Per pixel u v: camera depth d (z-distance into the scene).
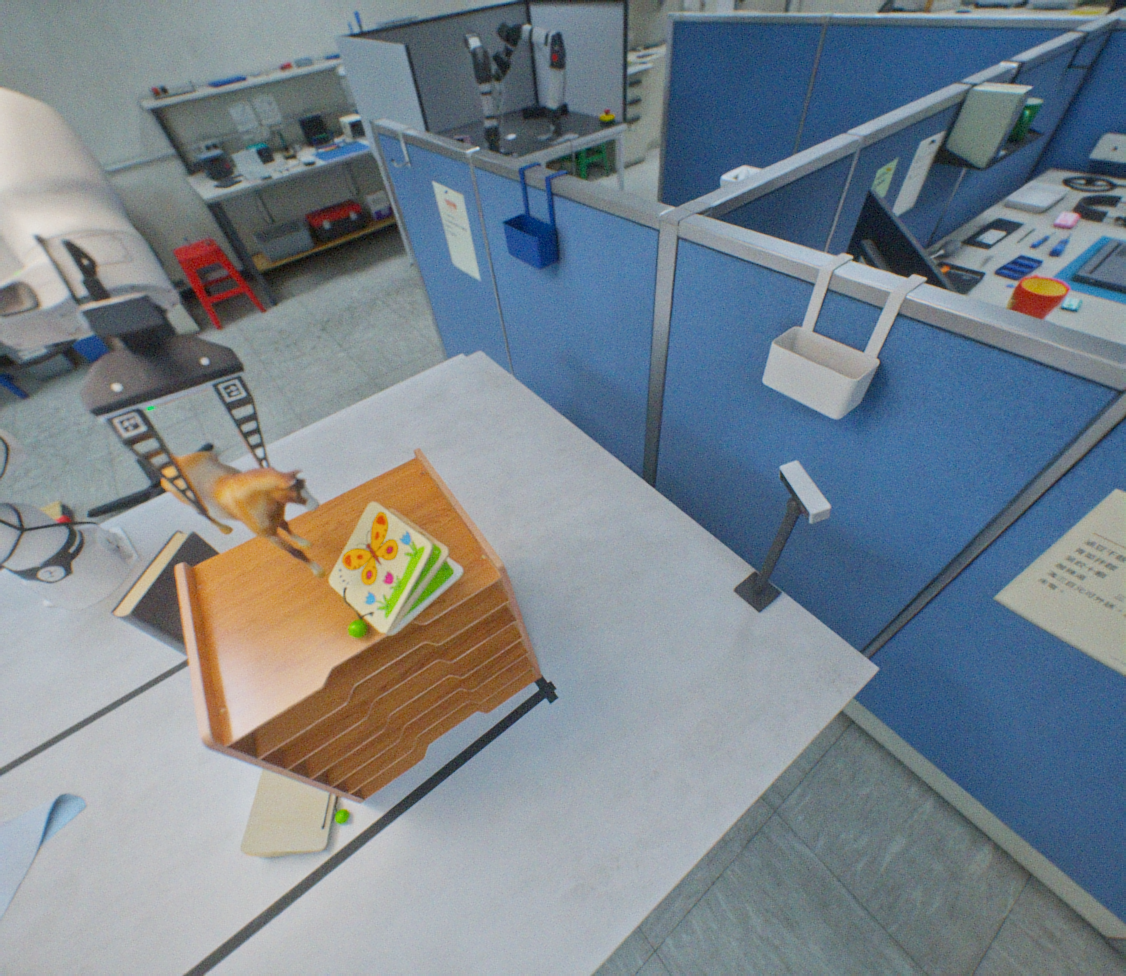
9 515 0.897
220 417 2.713
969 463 0.772
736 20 2.667
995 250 1.649
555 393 1.808
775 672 0.808
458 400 1.374
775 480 1.135
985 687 0.974
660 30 4.833
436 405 1.369
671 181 3.534
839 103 2.499
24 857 0.737
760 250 0.860
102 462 2.555
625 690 0.813
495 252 1.609
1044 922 1.112
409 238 2.141
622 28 2.747
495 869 0.674
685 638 0.860
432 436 1.284
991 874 1.173
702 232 0.935
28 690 0.921
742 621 0.870
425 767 0.766
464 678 0.724
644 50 4.752
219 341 3.286
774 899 1.183
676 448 1.382
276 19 3.191
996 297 1.470
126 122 3.051
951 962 1.086
